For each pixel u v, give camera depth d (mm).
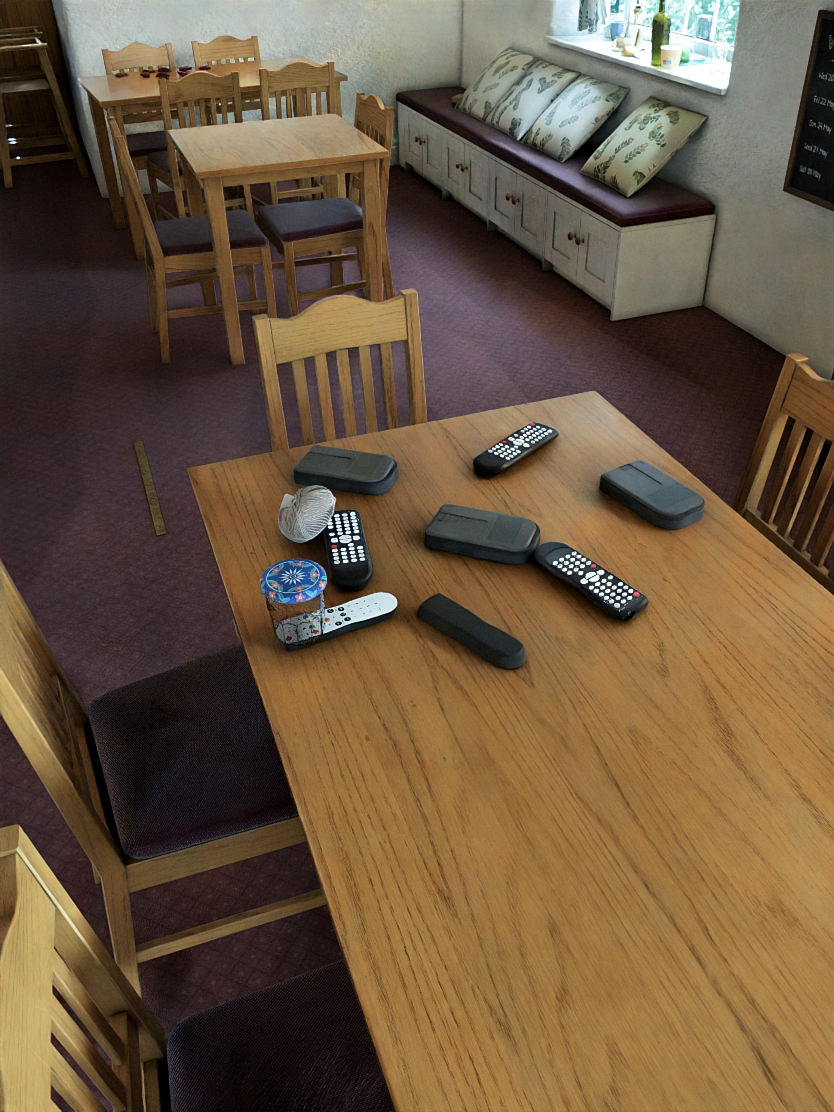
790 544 1795
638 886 969
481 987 886
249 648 1277
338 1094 1076
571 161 4396
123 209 5501
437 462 1660
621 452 1675
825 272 3422
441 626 1291
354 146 3520
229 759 1486
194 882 1846
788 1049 834
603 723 1152
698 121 3852
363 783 1085
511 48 5299
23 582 2637
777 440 1821
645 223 3835
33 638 1495
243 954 1722
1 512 2928
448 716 1167
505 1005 872
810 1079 814
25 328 4101
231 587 1385
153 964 1710
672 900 956
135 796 1444
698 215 3898
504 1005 872
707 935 924
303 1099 1073
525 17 5072
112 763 1504
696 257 3995
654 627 1294
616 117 4468
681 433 3236
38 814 1987
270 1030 1142
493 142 4776
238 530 1504
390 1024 860
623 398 3453
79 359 3831
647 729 1143
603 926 934
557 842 1015
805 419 1722
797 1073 818
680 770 1091
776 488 1819
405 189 5709
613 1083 814
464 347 3844
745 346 3794
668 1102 801
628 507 1529
